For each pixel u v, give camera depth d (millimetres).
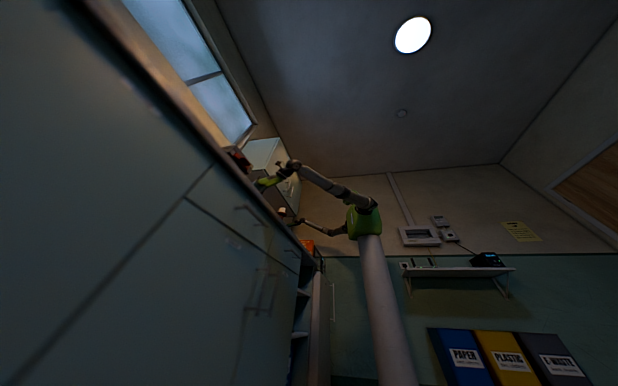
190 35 1269
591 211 1818
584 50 1663
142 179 307
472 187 2553
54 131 220
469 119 2259
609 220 1699
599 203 1751
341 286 1840
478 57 1738
